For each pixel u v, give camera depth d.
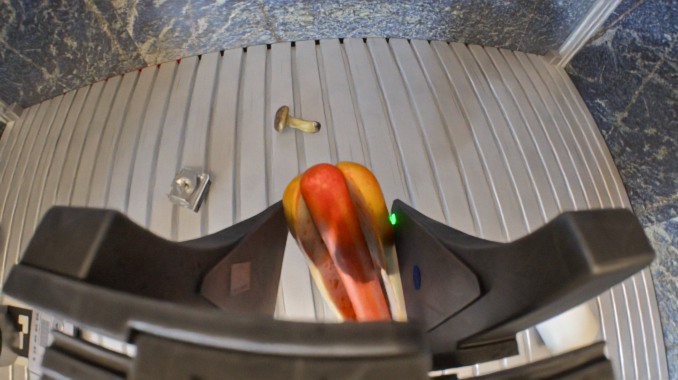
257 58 0.397
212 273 0.059
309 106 0.366
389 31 0.423
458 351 0.062
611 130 0.388
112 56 0.337
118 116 0.344
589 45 0.392
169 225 0.291
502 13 0.383
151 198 0.310
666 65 0.243
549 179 0.358
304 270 0.287
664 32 0.230
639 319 0.277
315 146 0.343
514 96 0.413
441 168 0.345
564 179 0.362
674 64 0.229
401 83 0.395
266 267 0.103
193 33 0.355
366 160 0.354
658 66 0.258
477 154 0.372
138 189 0.303
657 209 0.299
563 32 0.411
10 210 0.264
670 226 0.272
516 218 0.326
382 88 0.392
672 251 0.266
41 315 0.205
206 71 0.383
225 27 0.362
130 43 0.329
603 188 0.361
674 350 0.233
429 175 0.340
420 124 0.373
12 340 0.186
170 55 0.380
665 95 0.258
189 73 0.380
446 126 0.377
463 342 0.062
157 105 0.354
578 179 0.366
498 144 0.373
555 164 0.367
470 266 0.060
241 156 0.331
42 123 0.336
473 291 0.056
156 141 0.333
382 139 0.354
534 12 0.374
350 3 0.363
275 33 0.395
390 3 0.368
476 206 0.329
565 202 0.343
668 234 0.276
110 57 0.337
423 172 0.340
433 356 0.062
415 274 0.101
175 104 0.356
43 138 0.319
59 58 0.291
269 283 0.107
